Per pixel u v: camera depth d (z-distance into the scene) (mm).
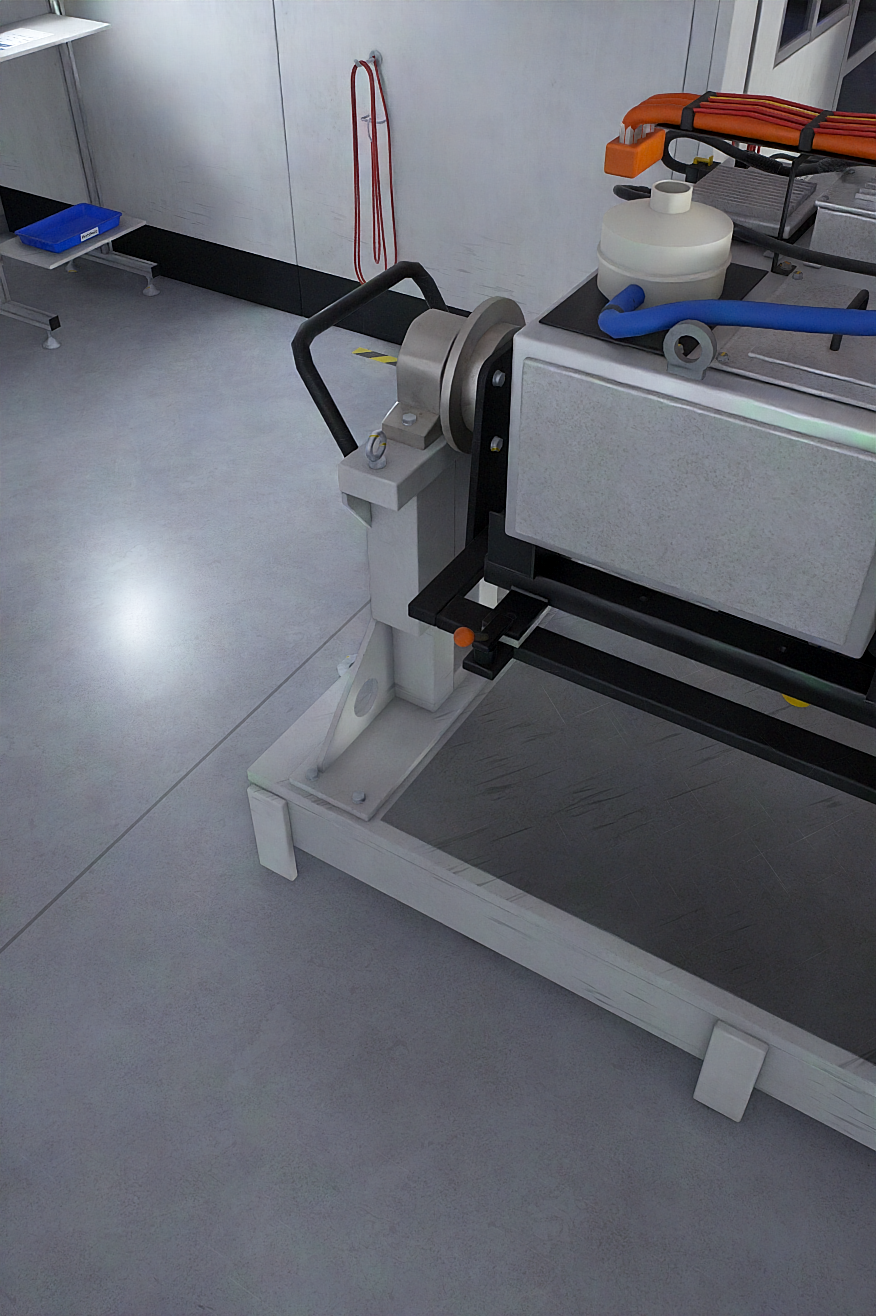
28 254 3690
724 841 1890
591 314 1272
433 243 3494
